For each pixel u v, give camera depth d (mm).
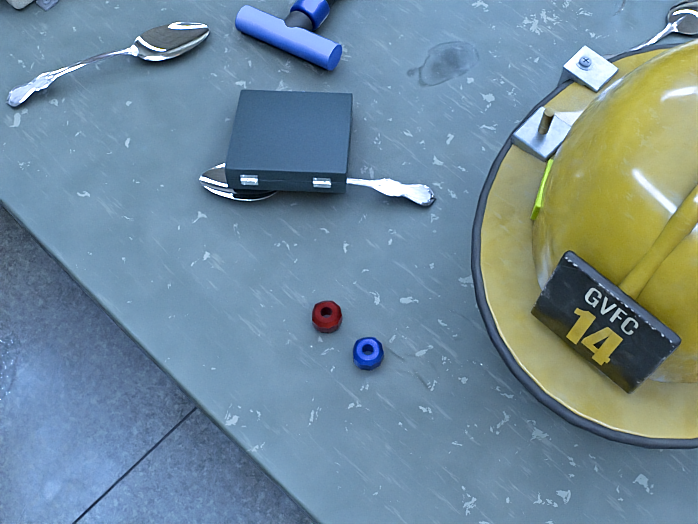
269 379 663
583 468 628
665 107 481
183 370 667
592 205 497
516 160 620
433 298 689
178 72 791
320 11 787
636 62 656
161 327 683
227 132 761
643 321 476
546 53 793
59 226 724
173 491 1459
